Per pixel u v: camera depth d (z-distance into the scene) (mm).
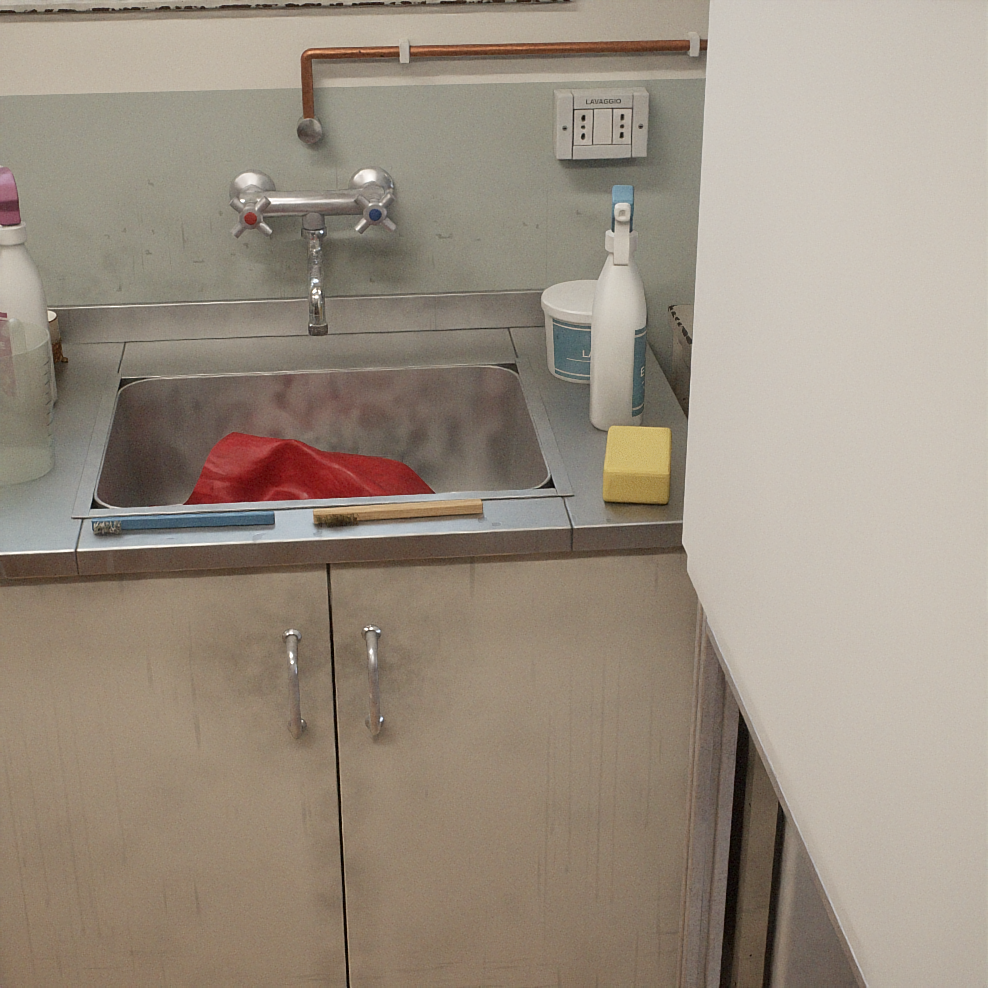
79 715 1851
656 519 1803
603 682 1899
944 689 970
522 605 1848
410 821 1953
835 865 1201
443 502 1812
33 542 1758
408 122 2197
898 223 1010
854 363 1106
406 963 2040
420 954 2036
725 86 1410
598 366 1974
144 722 1863
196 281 2258
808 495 1225
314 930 2005
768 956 2171
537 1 2137
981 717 917
